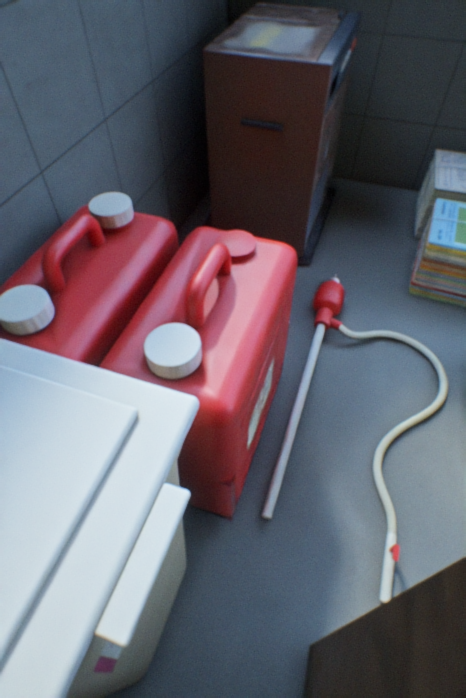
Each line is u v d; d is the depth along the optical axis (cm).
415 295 106.2
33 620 26.0
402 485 75.8
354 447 80.4
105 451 32.0
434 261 97.7
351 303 104.5
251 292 57.5
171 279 59.2
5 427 33.3
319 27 90.9
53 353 51.2
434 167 116.7
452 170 113.0
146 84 88.2
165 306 55.9
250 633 62.0
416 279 103.2
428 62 110.7
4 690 23.9
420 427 83.0
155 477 31.6
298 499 74.3
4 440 32.6
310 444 80.8
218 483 60.1
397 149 128.9
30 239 68.1
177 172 112.7
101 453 31.9
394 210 129.4
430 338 97.3
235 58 81.8
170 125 102.5
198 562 68.0
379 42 110.9
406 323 100.2
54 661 24.7
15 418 33.8
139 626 44.3
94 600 26.6
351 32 90.2
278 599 64.7
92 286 58.3
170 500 31.0
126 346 51.6
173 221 118.2
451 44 106.4
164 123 99.5
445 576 20.9
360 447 80.4
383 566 66.8
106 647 33.7
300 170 94.2
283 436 81.9
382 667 27.5
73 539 28.9
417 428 82.9
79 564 27.9
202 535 70.6
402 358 93.7
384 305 104.0
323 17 95.5
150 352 47.4
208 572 67.1
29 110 61.4
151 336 48.9
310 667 55.5
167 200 111.3
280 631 62.2
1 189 60.2
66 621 25.9
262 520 72.1
